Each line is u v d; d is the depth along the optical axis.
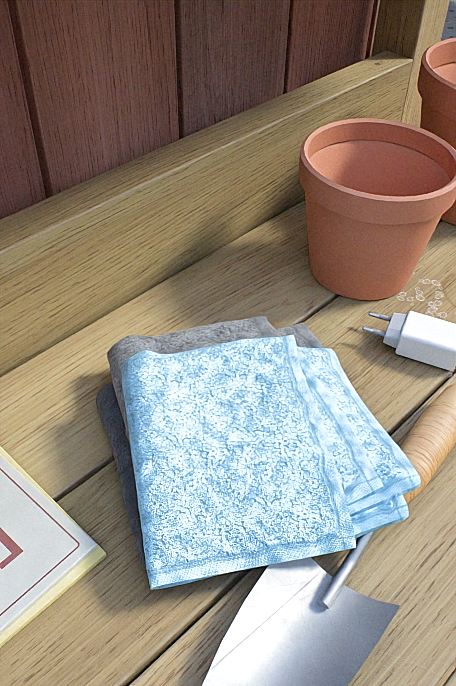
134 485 0.406
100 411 0.455
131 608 0.371
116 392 0.449
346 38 0.717
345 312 0.553
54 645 0.355
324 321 0.544
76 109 0.513
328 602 0.365
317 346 0.497
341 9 0.684
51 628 0.361
